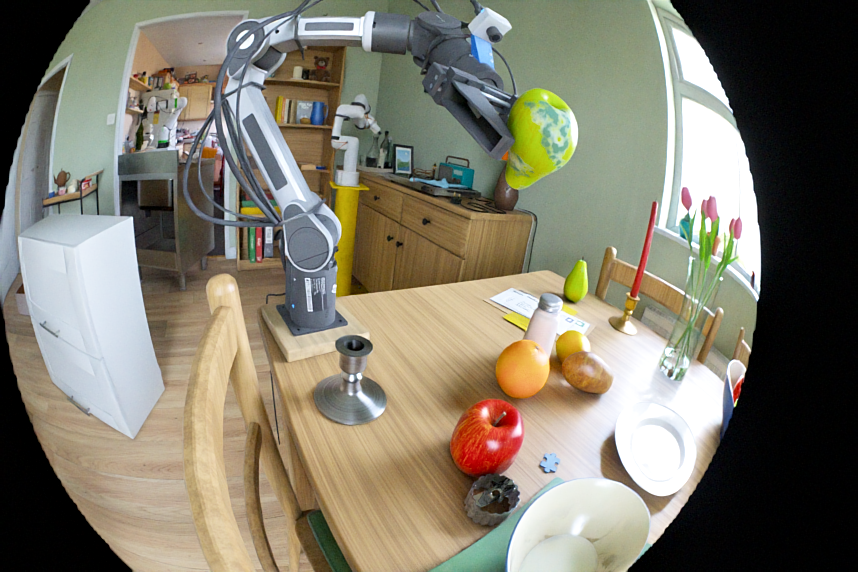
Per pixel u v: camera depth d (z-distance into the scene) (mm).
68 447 577
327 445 306
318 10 2278
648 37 666
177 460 874
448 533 215
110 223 841
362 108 1869
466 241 1303
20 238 570
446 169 1833
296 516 468
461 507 243
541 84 1304
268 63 393
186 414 183
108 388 774
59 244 606
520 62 1389
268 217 378
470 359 479
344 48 2252
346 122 2799
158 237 2383
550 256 1397
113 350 826
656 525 123
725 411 169
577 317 639
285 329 466
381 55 2695
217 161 4811
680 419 272
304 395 371
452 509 241
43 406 623
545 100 218
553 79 1232
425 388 410
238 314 342
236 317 339
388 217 1882
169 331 1596
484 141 267
